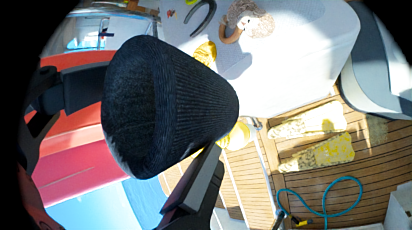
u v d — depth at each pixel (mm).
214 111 51
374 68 145
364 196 411
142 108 66
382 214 295
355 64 194
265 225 1281
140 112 65
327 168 578
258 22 99
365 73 179
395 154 243
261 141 843
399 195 191
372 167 370
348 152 468
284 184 794
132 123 60
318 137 586
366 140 383
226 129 80
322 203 613
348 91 327
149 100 68
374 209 349
